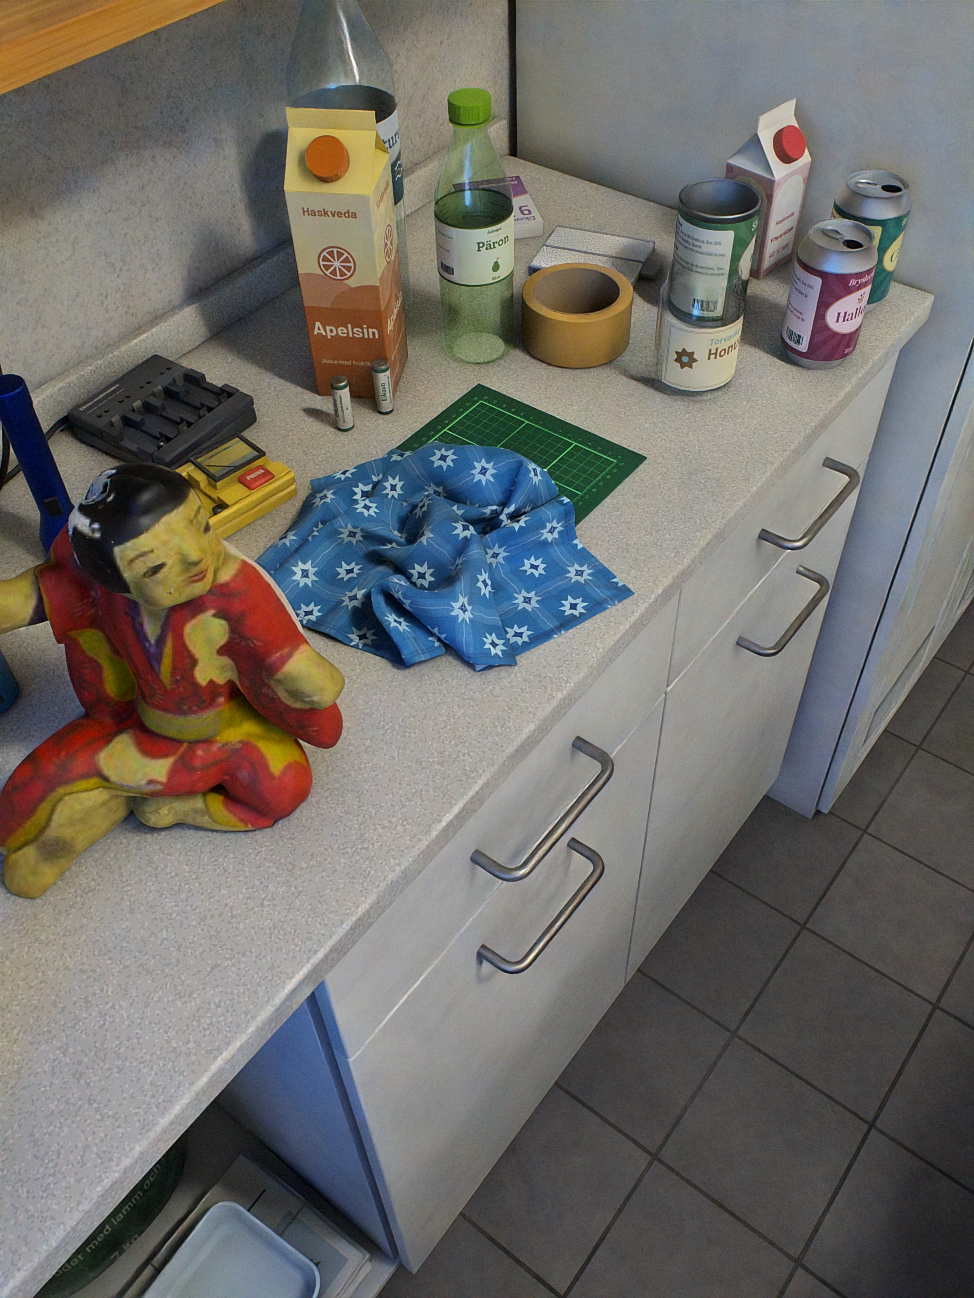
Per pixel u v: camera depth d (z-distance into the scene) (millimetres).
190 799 688
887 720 1807
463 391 1000
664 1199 1394
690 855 1440
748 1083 1485
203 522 576
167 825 690
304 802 715
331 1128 989
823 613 1426
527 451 939
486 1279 1340
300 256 898
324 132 853
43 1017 624
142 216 960
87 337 971
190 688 634
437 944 842
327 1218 1290
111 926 660
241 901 669
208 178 998
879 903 1655
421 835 696
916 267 1102
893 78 1008
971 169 1015
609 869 1147
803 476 1067
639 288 1105
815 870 1693
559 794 913
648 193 1240
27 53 599
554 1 1168
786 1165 1417
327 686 634
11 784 655
